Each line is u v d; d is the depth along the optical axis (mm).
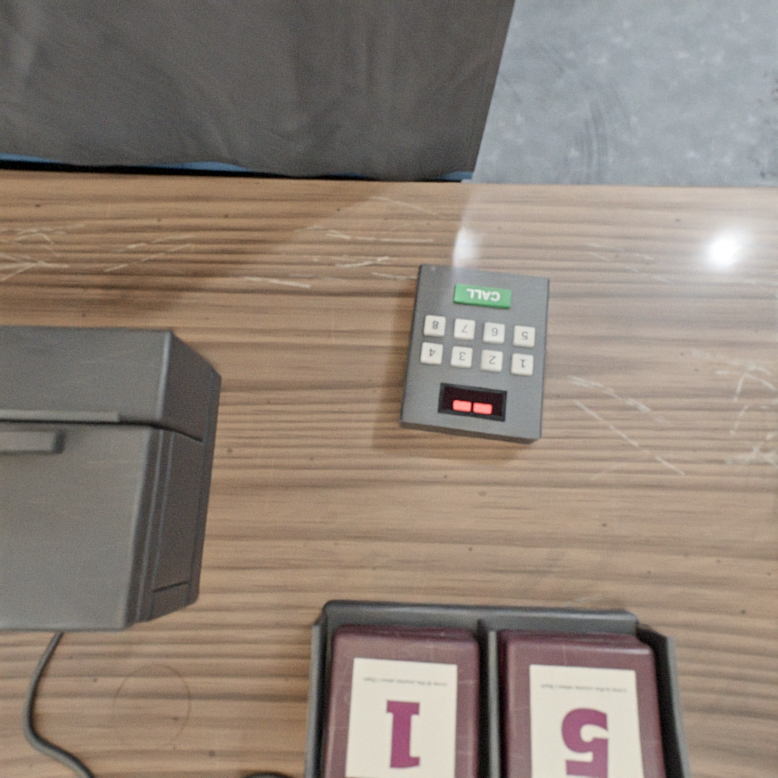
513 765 382
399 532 485
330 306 536
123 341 397
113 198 564
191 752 448
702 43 1704
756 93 1661
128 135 598
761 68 1680
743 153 1616
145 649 466
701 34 1711
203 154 634
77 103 553
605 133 1637
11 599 345
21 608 344
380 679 394
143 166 683
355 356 524
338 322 532
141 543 360
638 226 553
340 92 525
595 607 470
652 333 526
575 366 520
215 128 588
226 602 474
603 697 391
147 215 560
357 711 390
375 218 557
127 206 562
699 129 1637
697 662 460
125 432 369
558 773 380
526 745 384
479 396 479
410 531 486
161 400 388
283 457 502
